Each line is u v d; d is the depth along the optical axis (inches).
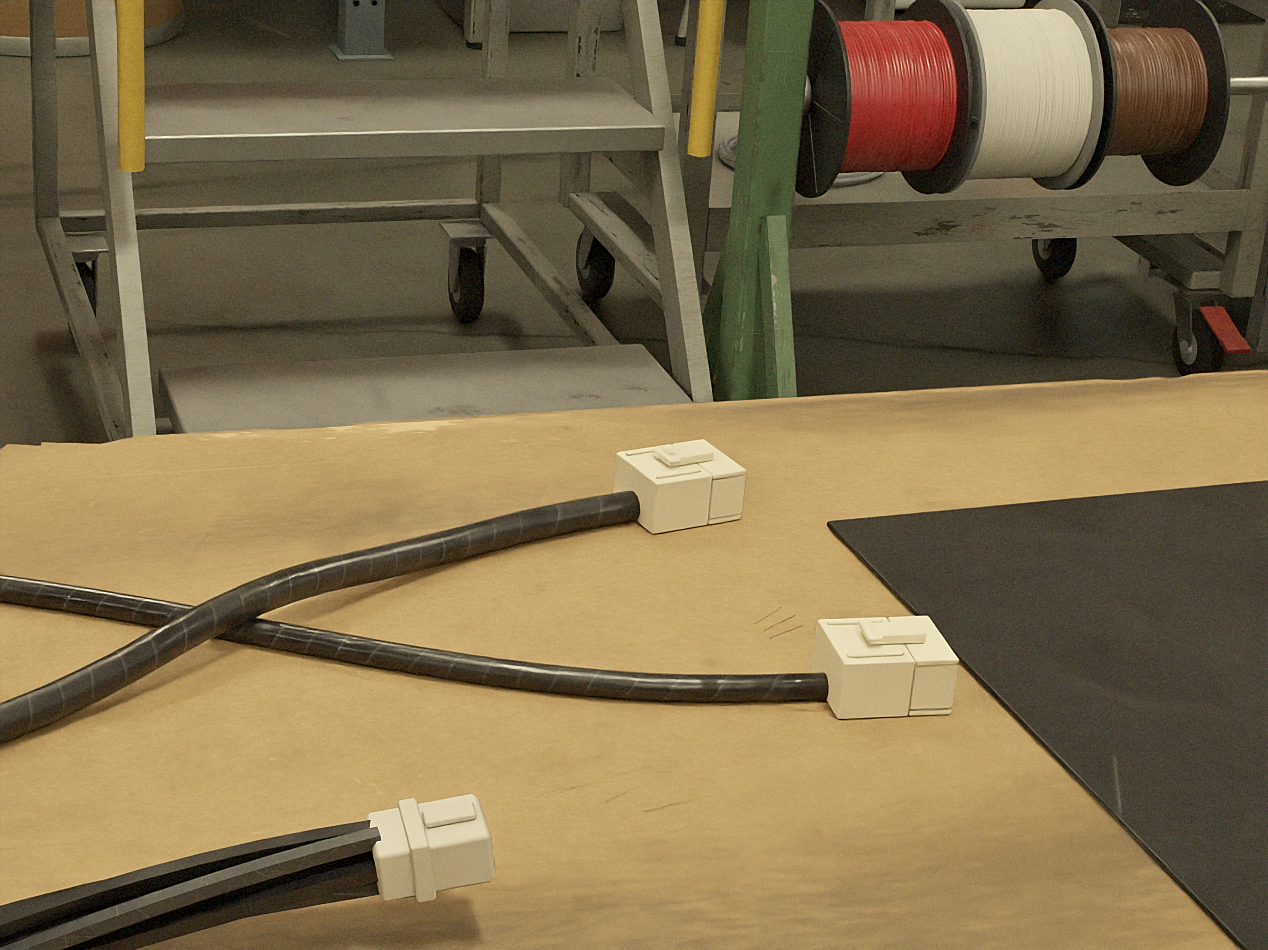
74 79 168.44
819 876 22.11
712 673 25.39
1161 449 31.62
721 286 105.34
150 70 171.78
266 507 28.20
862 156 99.23
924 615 26.74
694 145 100.60
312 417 95.94
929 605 26.96
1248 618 27.23
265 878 20.16
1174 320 140.22
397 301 134.16
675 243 103.80
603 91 107.13
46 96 121.67
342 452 29.73
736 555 27.93
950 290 142.14
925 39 99.25
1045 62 99.82
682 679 24.68
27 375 121.25
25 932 19.80
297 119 100.11
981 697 25.33
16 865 21.38
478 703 24.49
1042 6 103.89
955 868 22.39
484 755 23.59
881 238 120.84
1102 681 25.66
